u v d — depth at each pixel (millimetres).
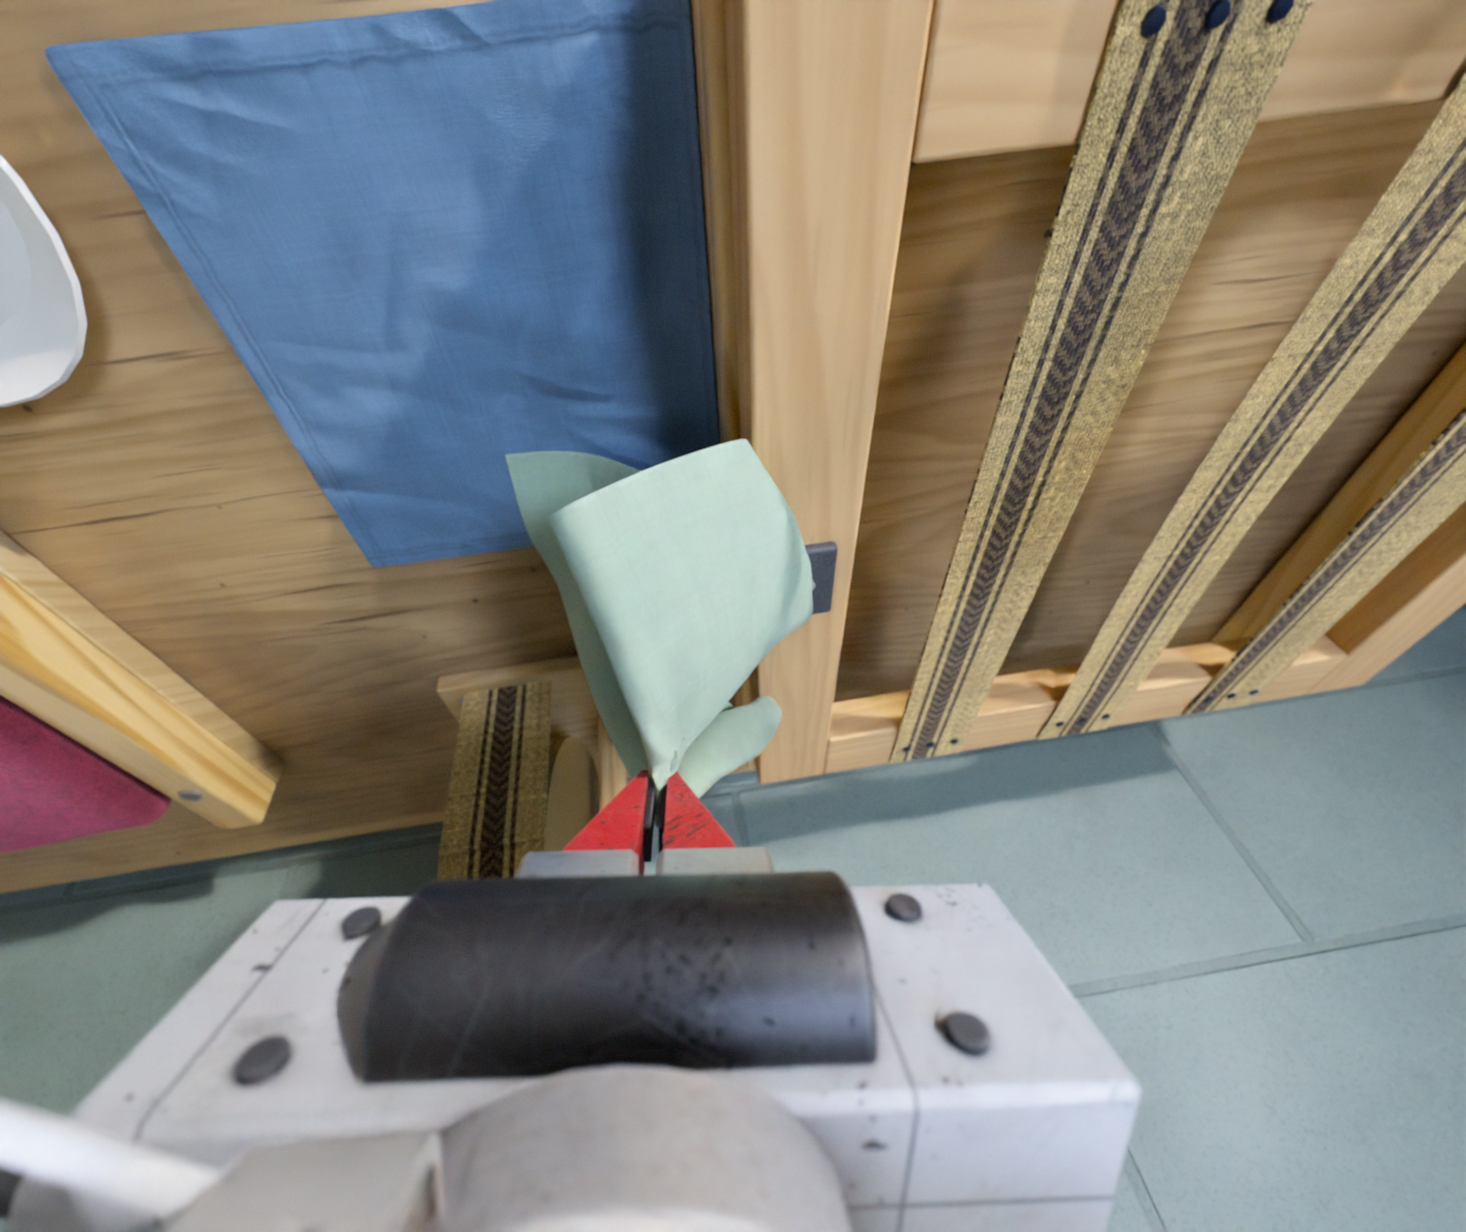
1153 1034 421
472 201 214
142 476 271
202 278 219
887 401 296
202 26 175
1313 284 283
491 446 283
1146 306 196
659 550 176
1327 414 246
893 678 477
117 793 349
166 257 214
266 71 183
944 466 330
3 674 280
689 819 154
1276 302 287
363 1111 73
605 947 83
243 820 403
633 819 154
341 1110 74
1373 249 195
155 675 346
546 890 92
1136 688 382
